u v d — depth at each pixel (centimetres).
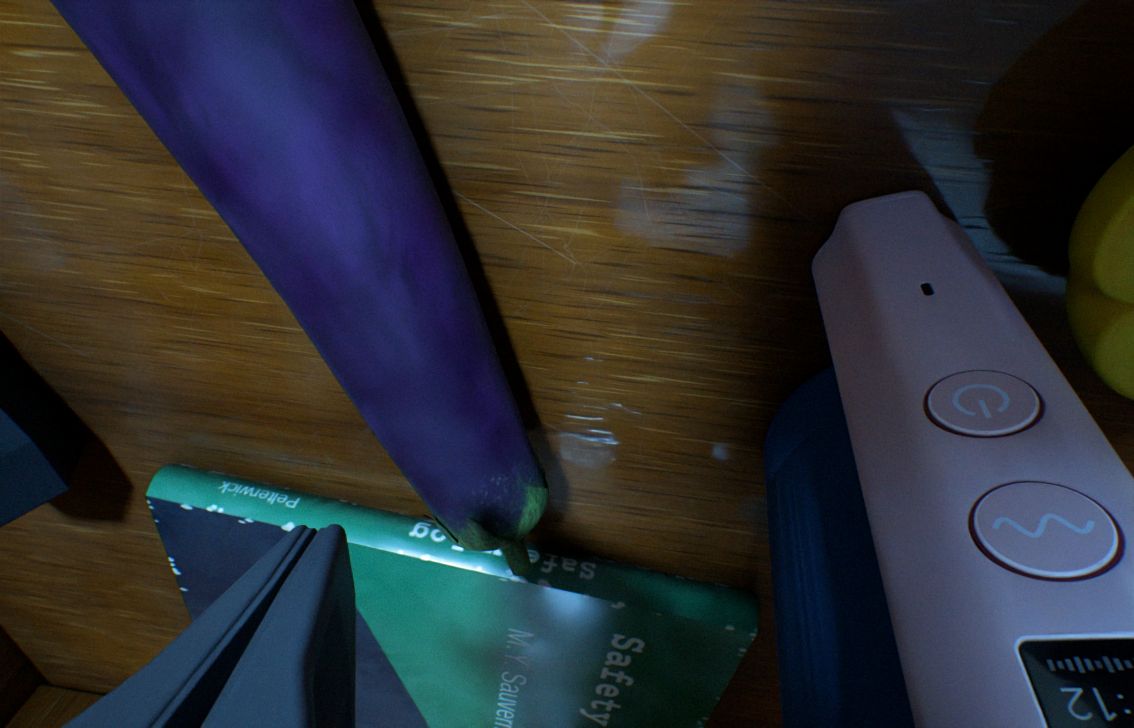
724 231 15.9
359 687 29.1
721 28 13.4
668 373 18.6
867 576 12.3
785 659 13.4
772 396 18.5
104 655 34.8
